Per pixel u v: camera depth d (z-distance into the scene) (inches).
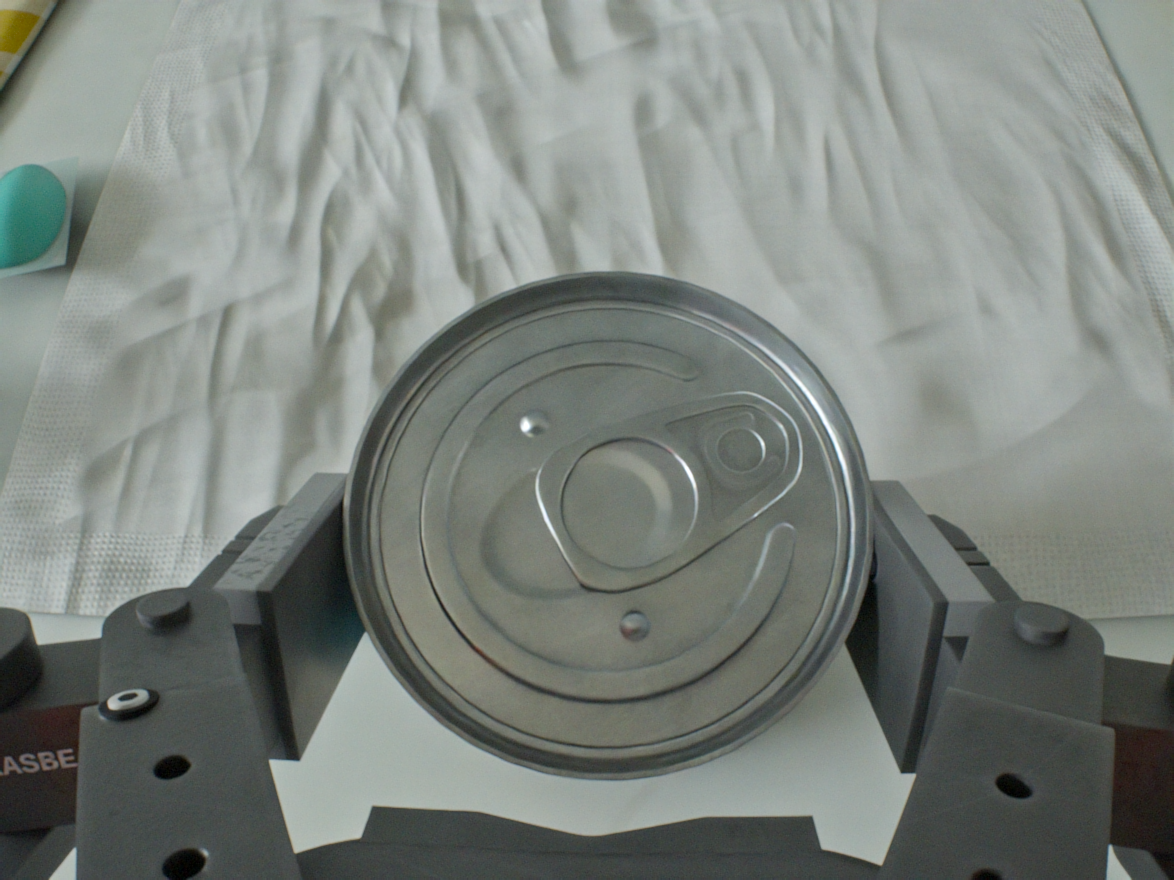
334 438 8.90
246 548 4.04
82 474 8.81
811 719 7.57
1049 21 11.57
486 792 7.39
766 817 2.24
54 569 8.34
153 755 2.03
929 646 3.32
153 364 9.39
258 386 9.21
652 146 10.55
